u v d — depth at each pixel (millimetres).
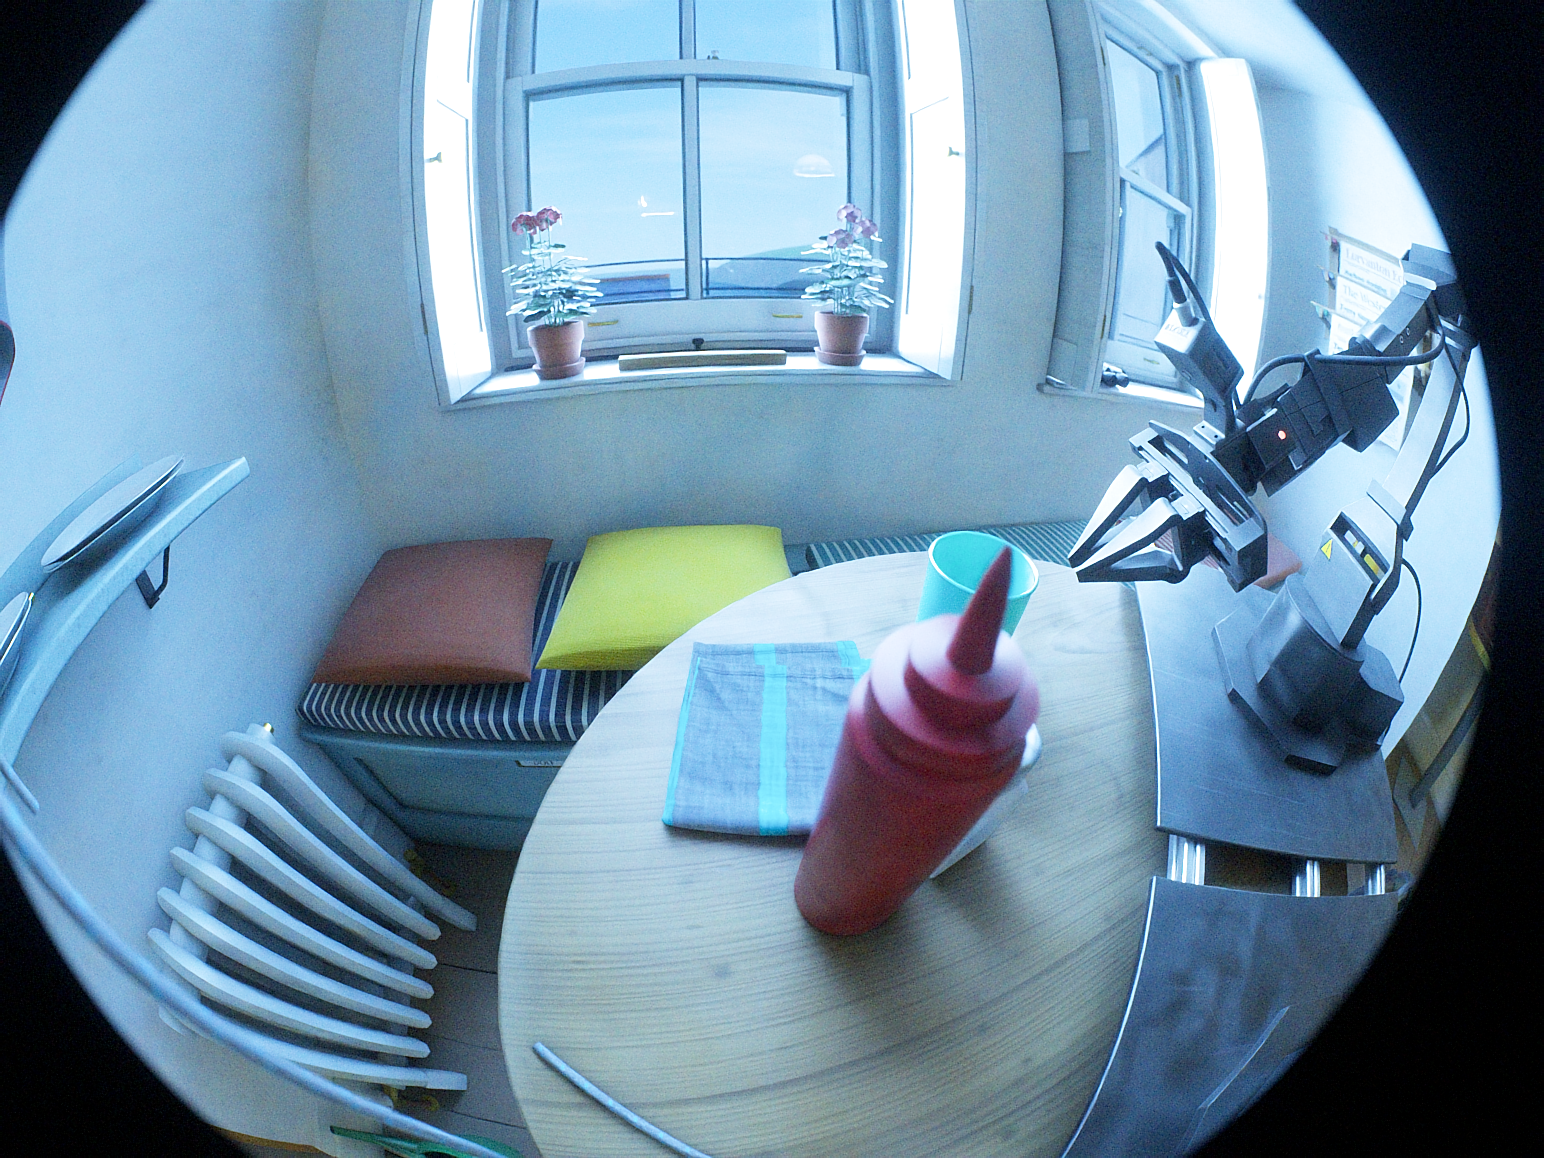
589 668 590
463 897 711
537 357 788
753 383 823
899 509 1030
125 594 255
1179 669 261
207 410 408
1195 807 164
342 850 461
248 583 504
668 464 920
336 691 581
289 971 213
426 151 477
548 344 757
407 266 561
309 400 664
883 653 124
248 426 505
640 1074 117
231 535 472
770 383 827
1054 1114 57
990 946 158
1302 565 783
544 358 780
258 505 537
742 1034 137
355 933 365
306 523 666
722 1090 110
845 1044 127
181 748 302
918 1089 98
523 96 657
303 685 605
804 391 873
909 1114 87
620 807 248
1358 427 99
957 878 196
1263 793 145
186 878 176
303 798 376
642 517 973
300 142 446
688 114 724
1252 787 154
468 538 950
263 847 277
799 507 1000
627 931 184
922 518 1049
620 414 859
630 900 199
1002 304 806
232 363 449
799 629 378
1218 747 192
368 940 383
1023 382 898
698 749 279
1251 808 142
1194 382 183
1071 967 131
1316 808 105
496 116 653
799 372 819
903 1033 127
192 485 266
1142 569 222
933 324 777
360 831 459
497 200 753
